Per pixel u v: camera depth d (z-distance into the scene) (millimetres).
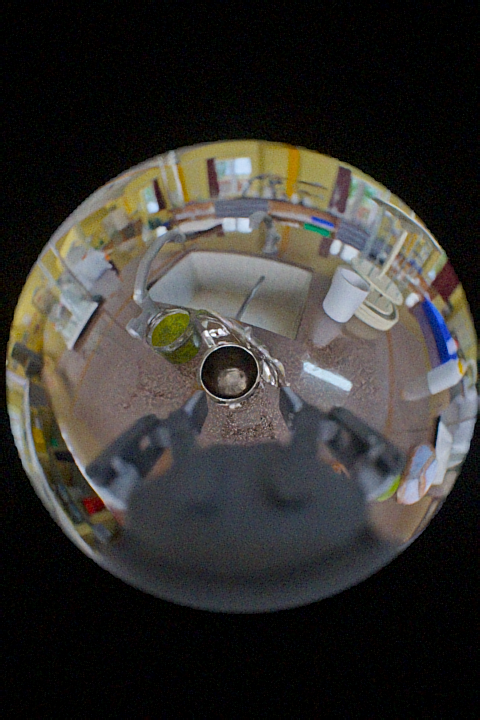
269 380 209
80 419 220
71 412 226
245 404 228
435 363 229
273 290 503
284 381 138
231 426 218
